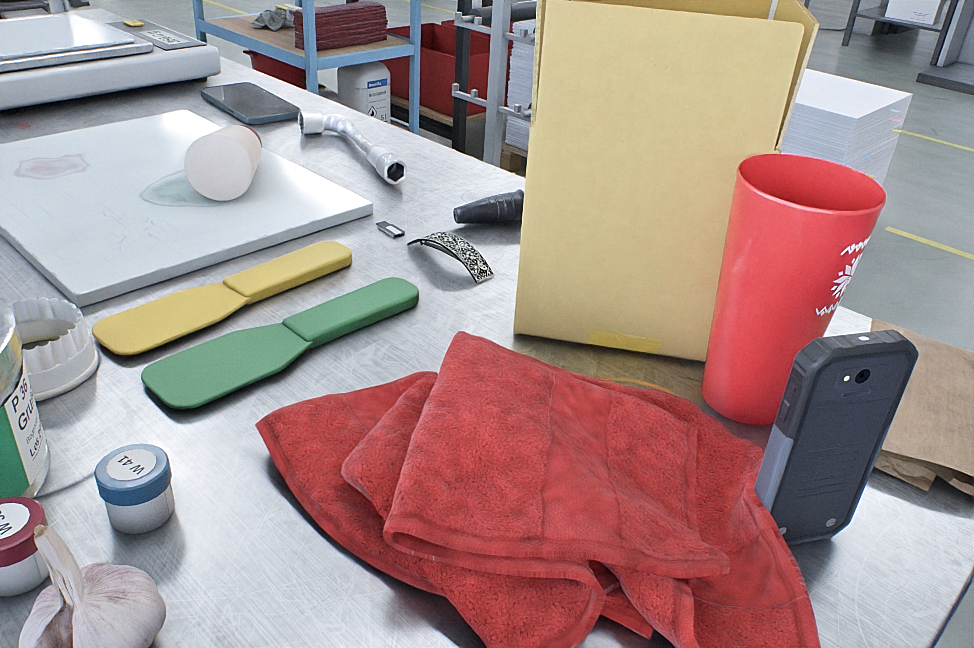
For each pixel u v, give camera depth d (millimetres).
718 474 468
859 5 6497
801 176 504
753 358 497
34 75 950
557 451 423
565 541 378
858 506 467
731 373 513
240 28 3084
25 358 493
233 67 1193
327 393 529
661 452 461
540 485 407
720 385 524
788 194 511
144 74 1042
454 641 374
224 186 740
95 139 870
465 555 380
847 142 2587
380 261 693
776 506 414
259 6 6028
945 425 505
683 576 379
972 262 2908
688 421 491
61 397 509
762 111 487
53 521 420
